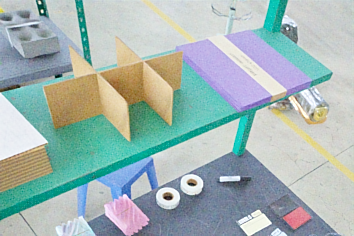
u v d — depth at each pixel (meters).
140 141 0.677
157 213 1.199
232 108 0.799
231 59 0.876
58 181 0.584
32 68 1.834
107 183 1.732
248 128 1.339
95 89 0.644
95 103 0.666
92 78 0.624
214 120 0.761
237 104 0.789
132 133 0.683
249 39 0.951
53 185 0.578
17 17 1.866
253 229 1.255
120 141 0.665
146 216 1.182
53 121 0.631
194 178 1.295
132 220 1.108
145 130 0.696
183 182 1.272
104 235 1.108
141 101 0.740
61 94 0.605
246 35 0.959
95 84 0.637
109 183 1.723
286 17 2.949
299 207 1.350
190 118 0.747
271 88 0.846
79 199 1.935
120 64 0.739
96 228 1.114
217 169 1.377
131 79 0.684
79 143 0.639
